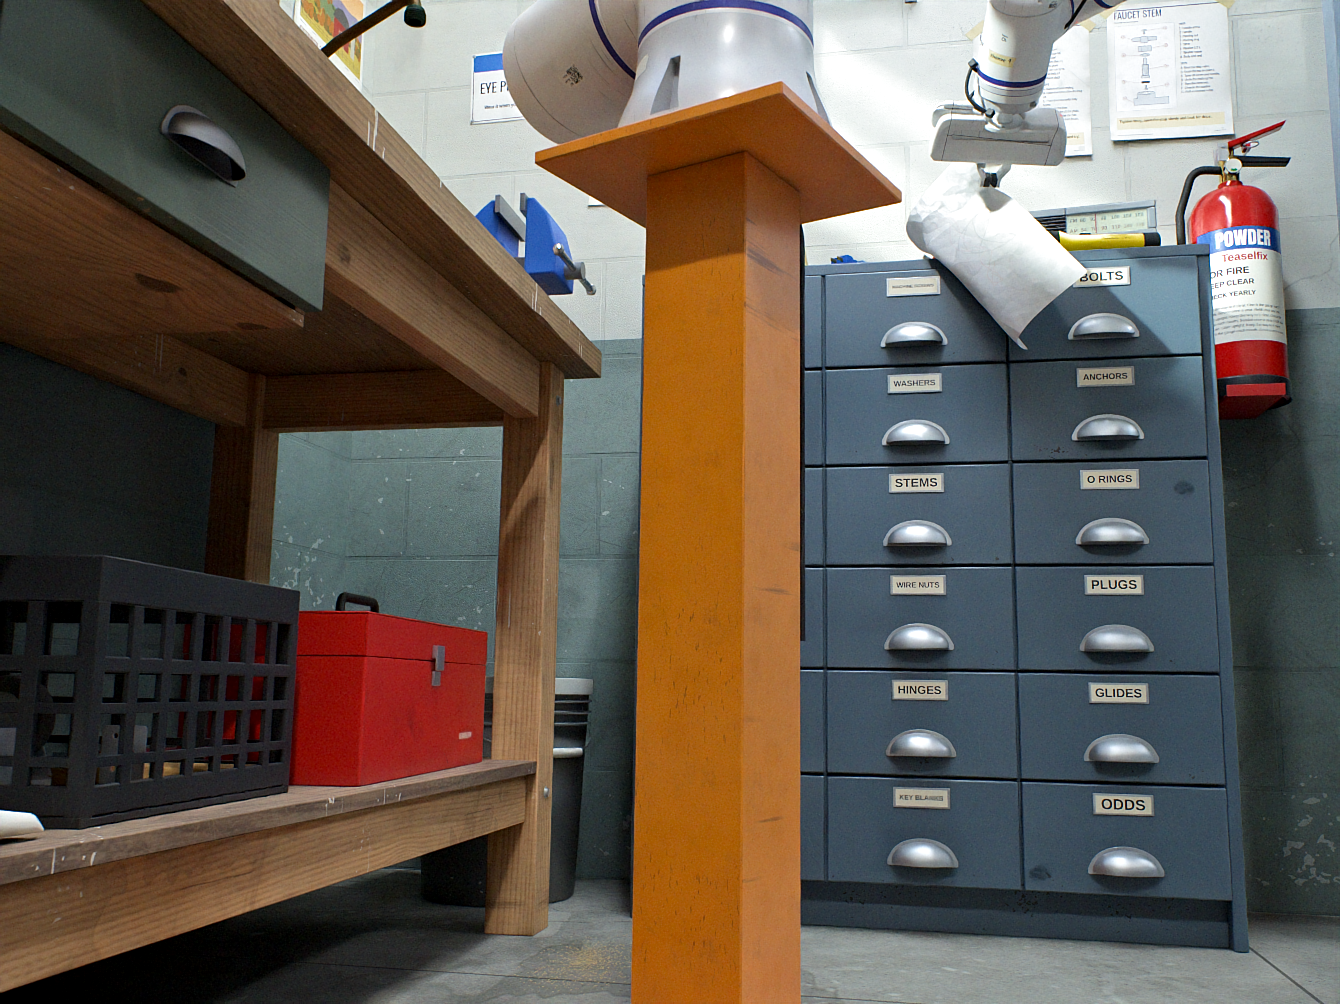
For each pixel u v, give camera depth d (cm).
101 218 89.5
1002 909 180.4
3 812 78.6
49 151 81.5
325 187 116.6
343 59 249.1
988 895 181.1
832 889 185.7
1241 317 202.9
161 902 91.8
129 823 91.6
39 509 161.6
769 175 103.4
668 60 101.6
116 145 86.0
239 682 121.5
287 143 109.6
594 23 113.8
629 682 231.7
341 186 122.8
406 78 262.3
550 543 184.8
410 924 181.2
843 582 188.7
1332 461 212.4
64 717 165.7
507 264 152.1
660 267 103.2
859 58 241.9
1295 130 222.5
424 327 142.9
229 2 90.8
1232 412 211.5
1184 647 177.2
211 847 98.4
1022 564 184.4
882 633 186.3
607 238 246.9
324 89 105.3
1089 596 180.9
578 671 234.1
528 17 123.3
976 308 191.1
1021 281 181.6
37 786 88.3
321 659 129.6
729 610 94.8
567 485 240.4
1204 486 180.1
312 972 150.2
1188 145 226.0
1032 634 181.7
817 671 187.4
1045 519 184.0
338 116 107.8
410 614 242.9
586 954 162.7
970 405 188.9
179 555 192.1
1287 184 221.2
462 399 190.6
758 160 102.0
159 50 91.1
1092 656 179.5
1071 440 185.0
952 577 185.4
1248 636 210.7
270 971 150.4
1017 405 187.5
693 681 95.7
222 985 143.1
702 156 101.4
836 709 185.9
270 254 106.4
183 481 193.4
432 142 258.6
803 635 113.3
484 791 160.2
